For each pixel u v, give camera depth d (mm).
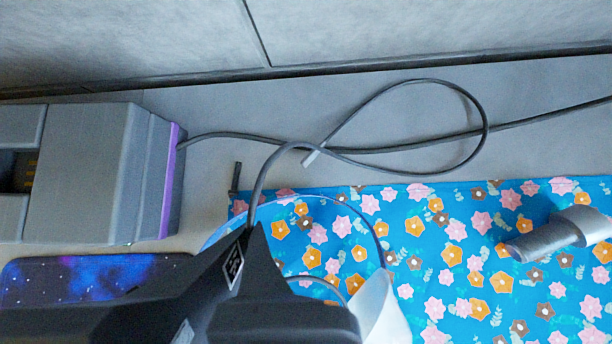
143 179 192
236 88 256
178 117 256
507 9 188
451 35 215
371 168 222
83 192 170
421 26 203
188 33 202
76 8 174
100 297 229
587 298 199
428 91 239
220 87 258
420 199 222
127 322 51
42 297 234
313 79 251
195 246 233
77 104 182
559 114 209
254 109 251
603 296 198
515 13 193
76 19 183
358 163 217
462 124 231
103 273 233
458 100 235
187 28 196
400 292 211
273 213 231
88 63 236
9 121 184
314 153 223
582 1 183
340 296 183
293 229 227
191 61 239
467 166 224
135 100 264
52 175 174
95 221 166
